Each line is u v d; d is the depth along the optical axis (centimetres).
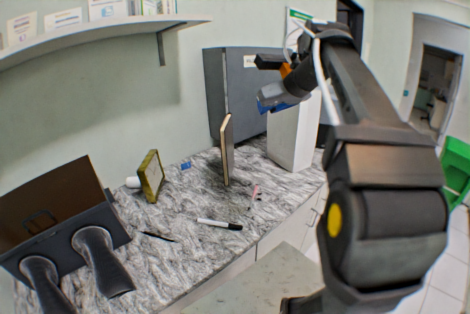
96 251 35.9
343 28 20.9
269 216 59.3
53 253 33.8
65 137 51.9
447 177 140.0
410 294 9.3
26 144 42.2
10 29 18.0
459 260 101.0
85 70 47.7
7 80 29.6
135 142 71.9
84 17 38.1
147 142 75.6
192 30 65.6
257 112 91.5
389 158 10.9
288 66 36.8
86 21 39.3
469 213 141.5
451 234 127.2
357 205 10.3
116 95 59.1
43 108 42.8
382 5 166.2
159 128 76.7
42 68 37.1
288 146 73.8
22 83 34.1
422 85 521.3
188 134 88.0
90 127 57.2
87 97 52.2
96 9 31.5
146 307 34.8
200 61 75.1
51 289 26.9
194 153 95.1
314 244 145.0
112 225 44.4
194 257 47.4
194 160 88.8
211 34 71.8
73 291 34.4
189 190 70.8
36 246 30.0
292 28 98.4
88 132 57.3
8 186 40.2
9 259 24.1
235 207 63.1
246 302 40.6
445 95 352.2
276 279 45.7
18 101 35.4
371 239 9.6
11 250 24.2
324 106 108.8
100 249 36.6
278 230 64.9
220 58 68.3
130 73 58.8
